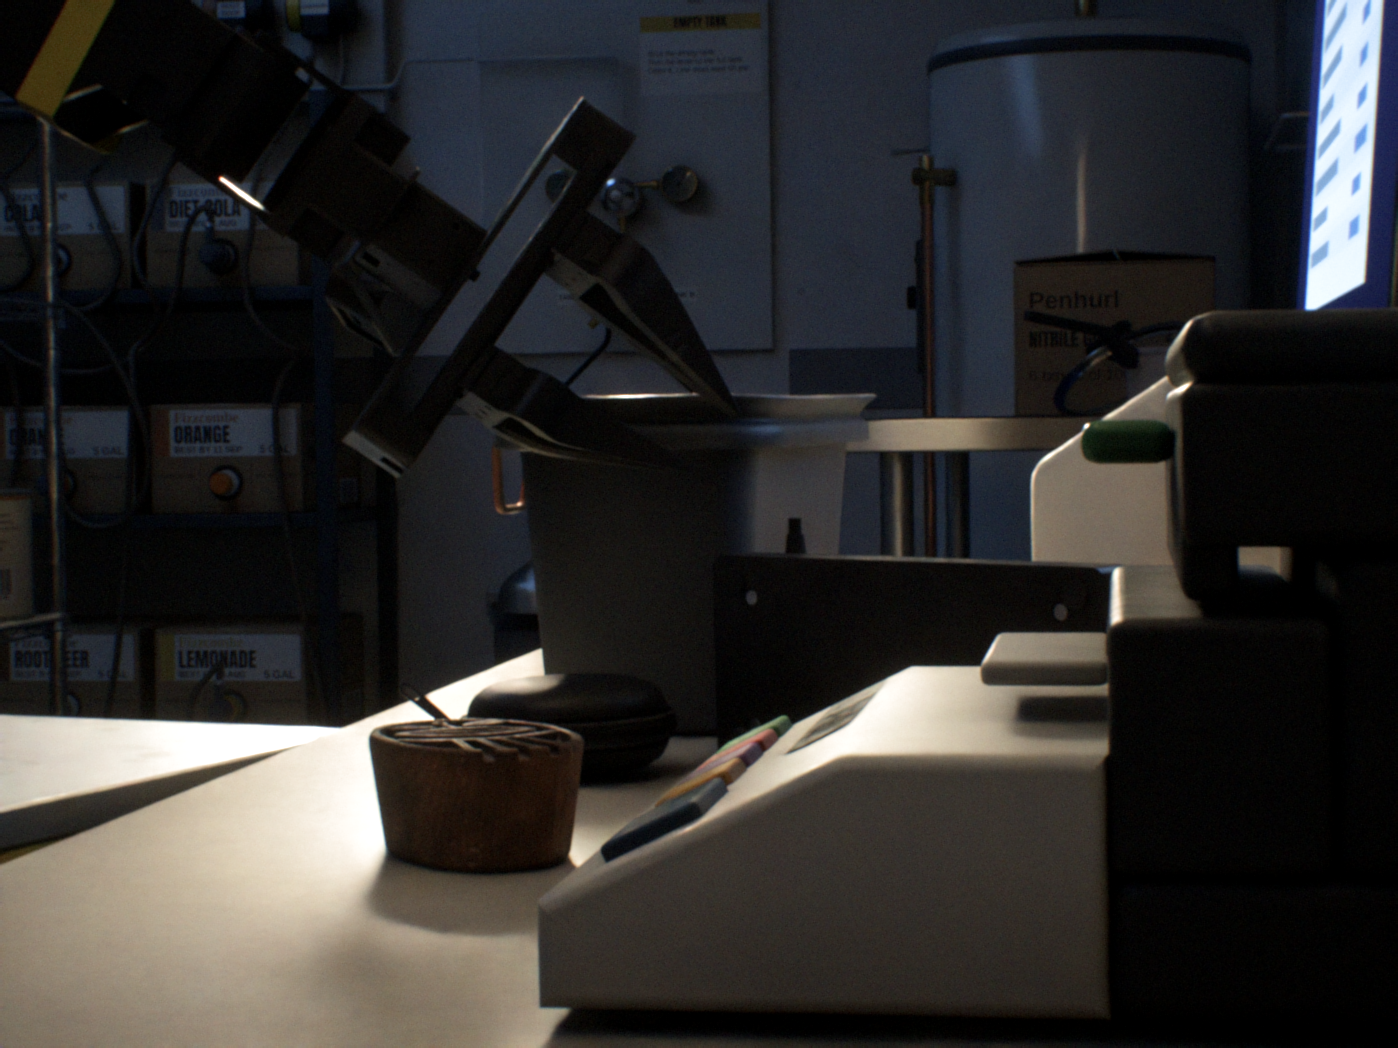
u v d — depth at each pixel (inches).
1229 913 21.38
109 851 32.37
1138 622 21.46
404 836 31.11
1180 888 21.49
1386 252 35.75
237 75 37.24
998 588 36.02
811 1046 21.78
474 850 30.34
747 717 39.32
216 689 194.62
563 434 37.97
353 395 213.09
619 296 38.12
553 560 43.59
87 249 197.88
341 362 213.14
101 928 27.37
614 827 33.73
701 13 207.00
